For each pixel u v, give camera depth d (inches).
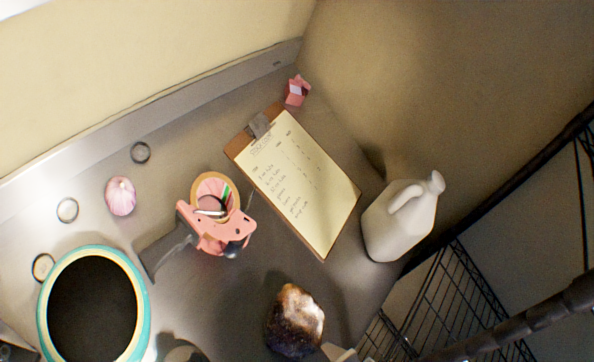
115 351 16.07
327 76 36.90
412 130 32.30
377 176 36.12
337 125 36.89
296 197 29.53
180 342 20.02
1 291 15.41
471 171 29.45
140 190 23.30
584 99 20.17
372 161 37.21
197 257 23.21
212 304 22.20
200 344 20.57
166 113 25.91
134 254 21.07
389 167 35.93
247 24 27.58
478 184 29.39
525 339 31.05
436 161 31.71
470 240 32.10
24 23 11.90
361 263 29.76
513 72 23.55
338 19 33.02
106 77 18.92
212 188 25.24
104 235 20.55
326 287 27.01
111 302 17.14
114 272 17.97
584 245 11.77
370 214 30.21
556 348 28.55
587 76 19.44
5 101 13.33
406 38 28.98
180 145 26.66
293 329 22.52
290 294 22.83
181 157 26.22
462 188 30.74
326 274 27.58
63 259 16.72
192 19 21.95
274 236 26.99
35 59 13.64
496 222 29.36
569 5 18.61
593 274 9.58
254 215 27.01
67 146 18.79
